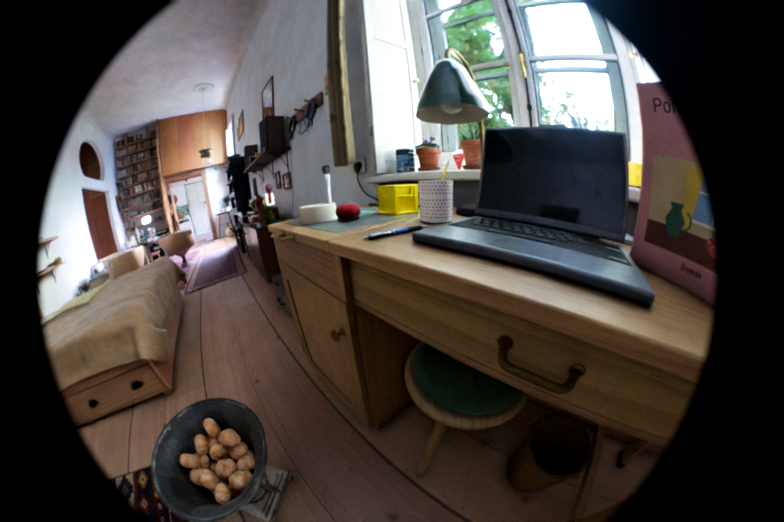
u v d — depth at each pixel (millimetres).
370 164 985
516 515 301
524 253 207
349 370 550
